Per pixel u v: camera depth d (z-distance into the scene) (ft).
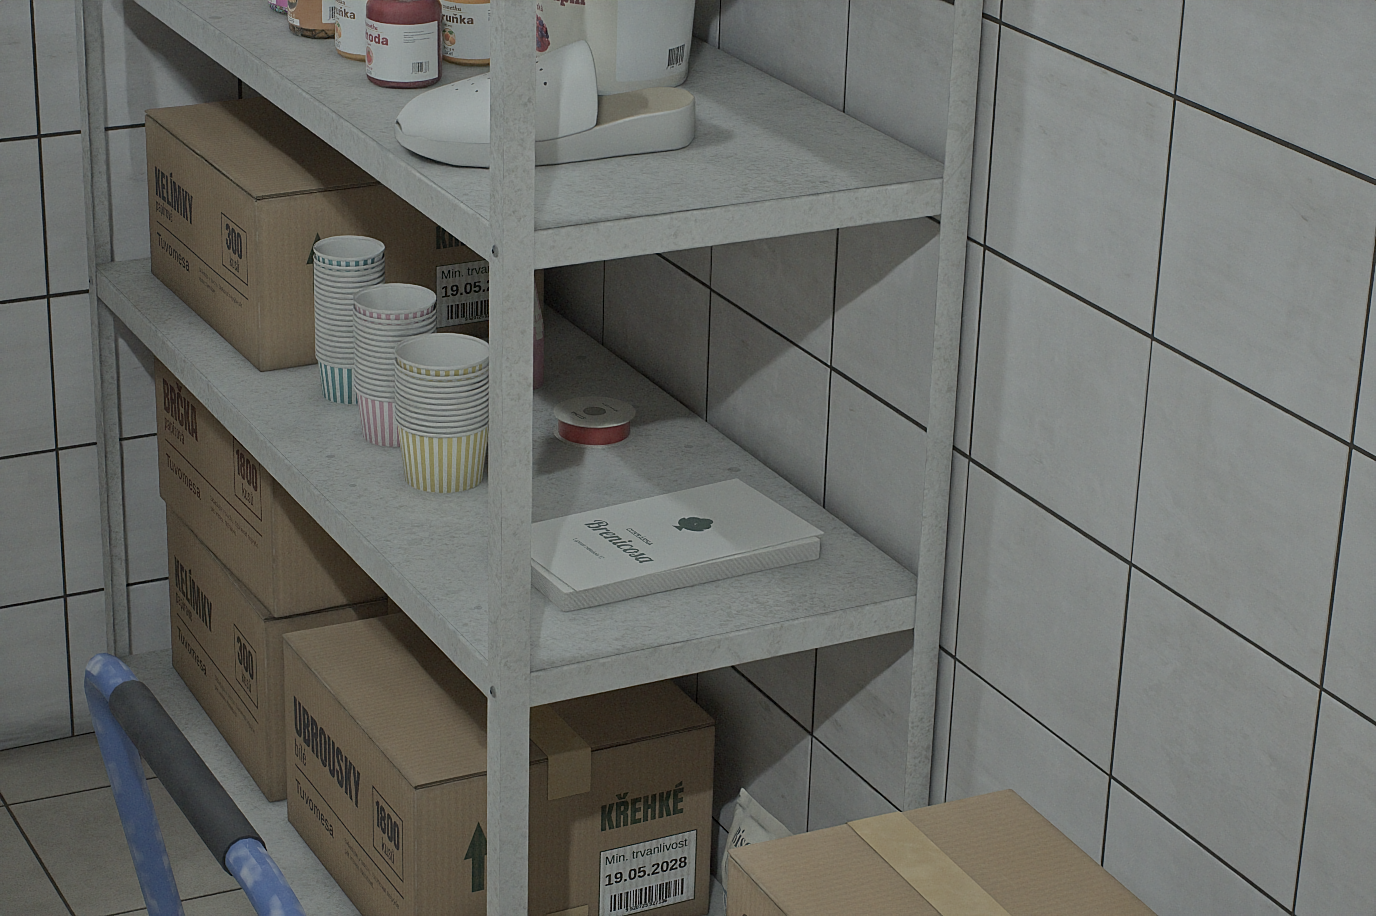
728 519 9.287
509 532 8.208
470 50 9.402
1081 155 8.022
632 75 9.148
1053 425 8.347
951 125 8.411
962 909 7.426
